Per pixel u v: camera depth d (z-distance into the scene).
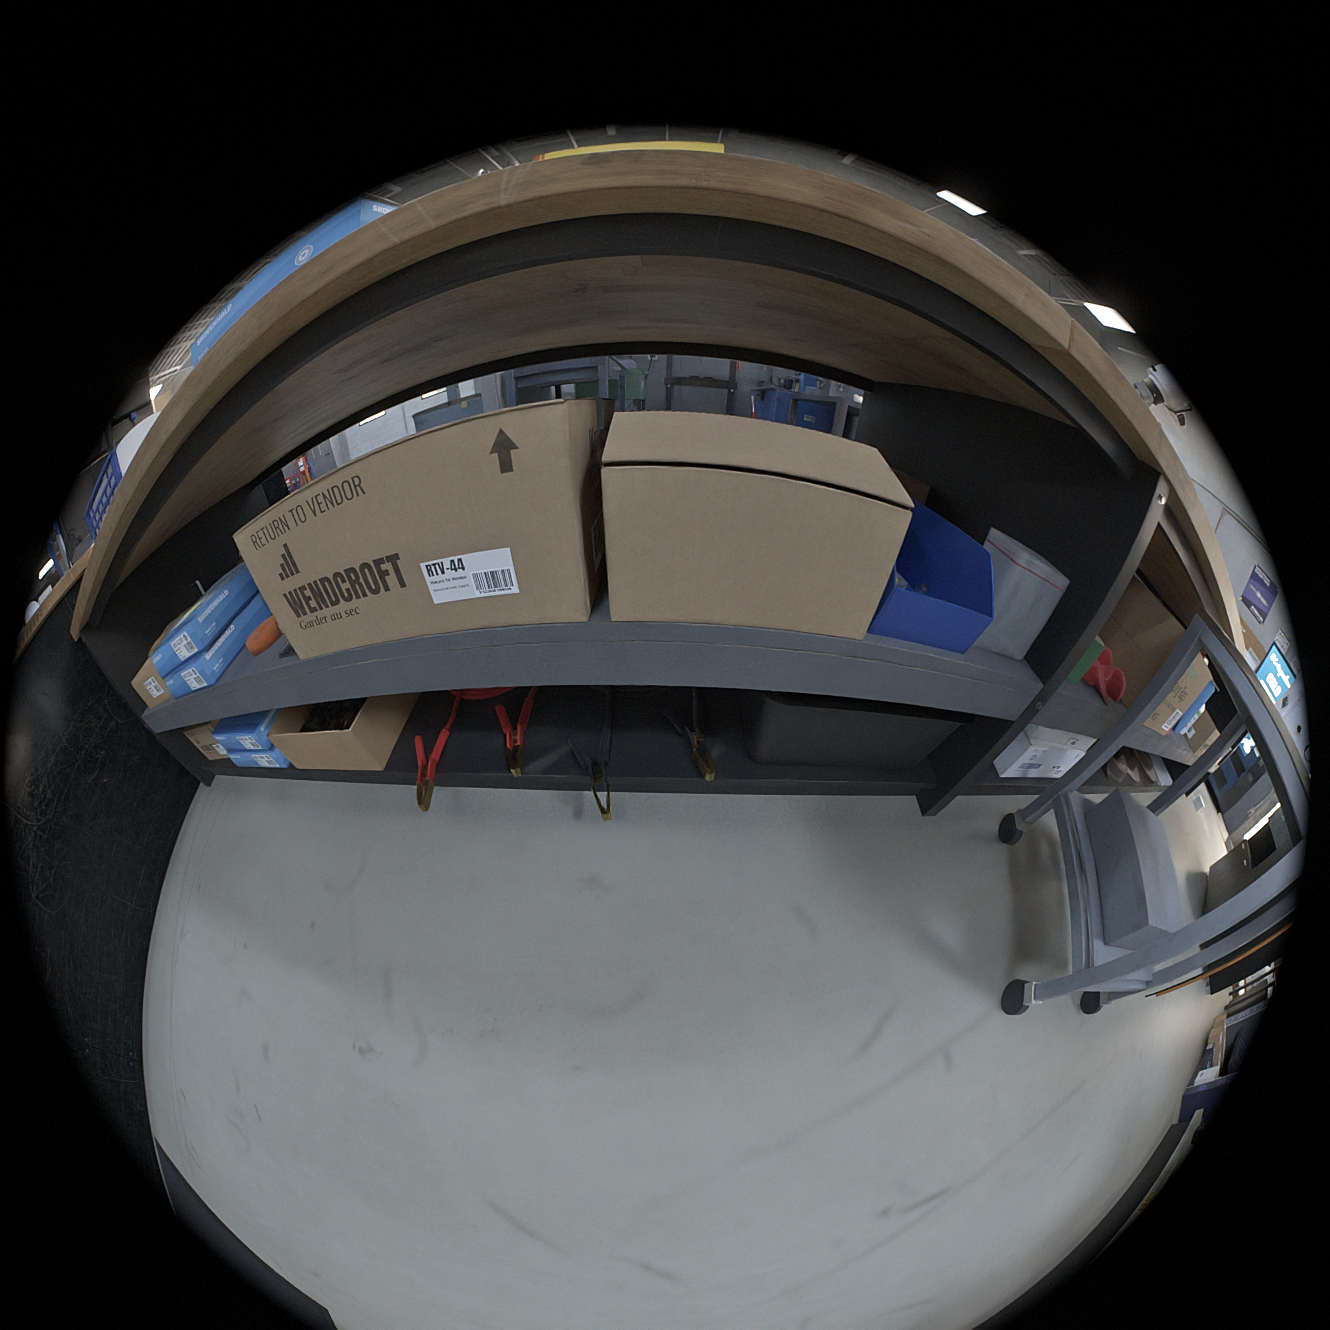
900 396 0.422
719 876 0.581
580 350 0.485
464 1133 0.329
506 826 0.623
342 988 0.428
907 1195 0.234
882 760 0.577
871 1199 0.248
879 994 0.460
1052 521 0.228
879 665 0.347
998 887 0.543
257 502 0.557
